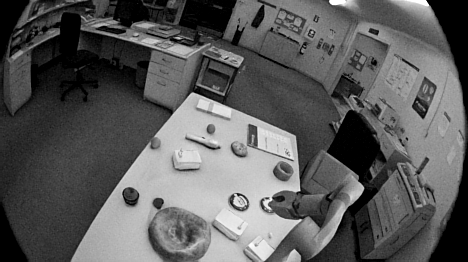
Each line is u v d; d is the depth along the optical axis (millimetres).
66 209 1135
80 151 1598
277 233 832
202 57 2471
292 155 1308
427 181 1219
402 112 2441
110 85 2549
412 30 1912
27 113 1525
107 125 1987
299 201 629
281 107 3773
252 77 4486
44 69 2205
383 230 1413
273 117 3351
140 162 888
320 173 1254
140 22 2627
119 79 2736
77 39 1576
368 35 4055
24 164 1124
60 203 1138
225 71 4226
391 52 2978
